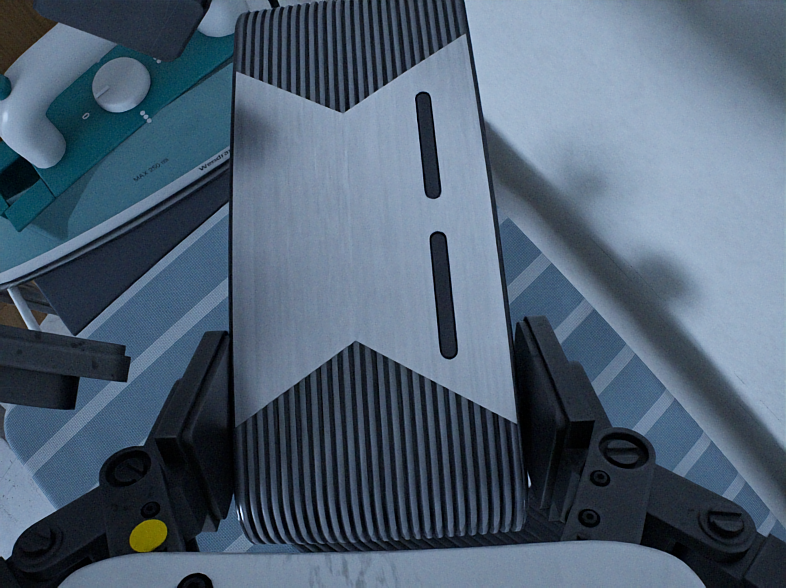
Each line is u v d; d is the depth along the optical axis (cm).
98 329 33.4
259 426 12.3
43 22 57.1
